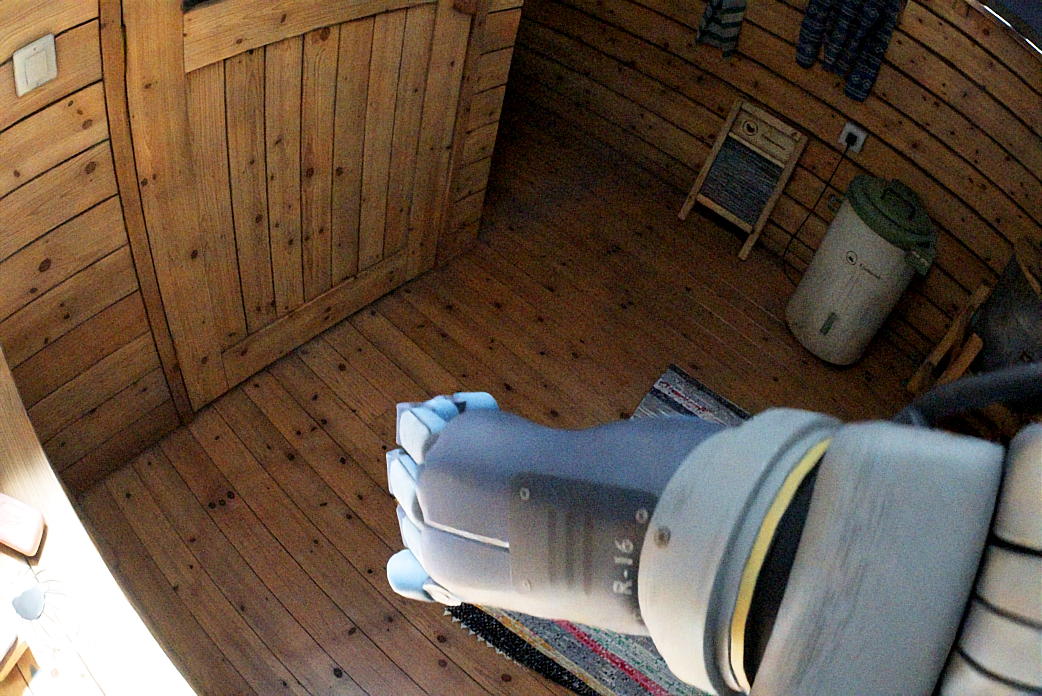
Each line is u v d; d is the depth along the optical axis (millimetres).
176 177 1124
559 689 1286
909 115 1850
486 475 166
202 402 1569
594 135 2847
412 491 192
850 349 2026
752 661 116
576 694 1282
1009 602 68
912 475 93
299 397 1680
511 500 160
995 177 1701
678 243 2424
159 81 958
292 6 1083
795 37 2007
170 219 1172
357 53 1307
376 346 1843
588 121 2829
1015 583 68
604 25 2516
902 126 1890
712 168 2406
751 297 2295
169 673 544
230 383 1622
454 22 1455
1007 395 93
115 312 1173
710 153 2381
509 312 2023
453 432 178
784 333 2198
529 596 161
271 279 1540
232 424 1582
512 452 166
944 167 1841
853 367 2153
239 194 1298
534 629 1372
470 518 170
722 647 110
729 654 110
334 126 1400
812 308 2035
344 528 1462
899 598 89
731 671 112
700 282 2293
